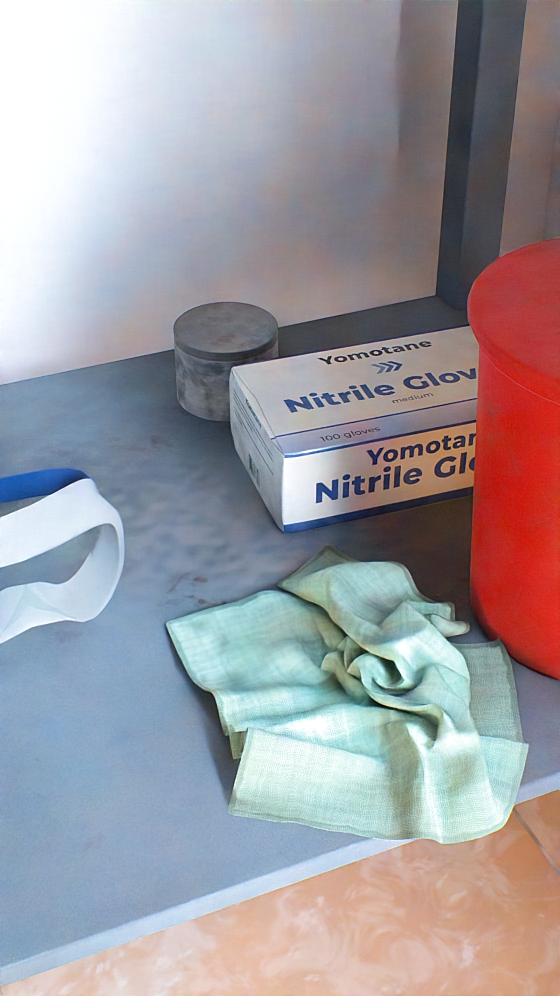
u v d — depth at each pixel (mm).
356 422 846
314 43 1025
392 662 743
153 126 1011
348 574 786
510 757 684
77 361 1102
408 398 870
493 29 968
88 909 620
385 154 1108
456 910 911
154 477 908
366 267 1167
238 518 870
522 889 926
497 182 1048
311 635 771
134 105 995
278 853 646
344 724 706
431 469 862
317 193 1103
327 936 894
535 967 875
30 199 1004
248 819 664
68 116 979
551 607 712
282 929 899
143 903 623
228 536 854
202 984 864
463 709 690
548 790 693
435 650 728
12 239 1017
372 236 1150
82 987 863
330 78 1048
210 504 882
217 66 1004
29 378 1093
